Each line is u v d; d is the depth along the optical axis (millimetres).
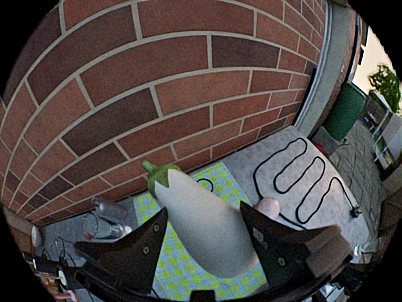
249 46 168
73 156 154
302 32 142
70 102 96
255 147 384
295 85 323
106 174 239
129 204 276
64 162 143
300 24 118
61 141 118
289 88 322
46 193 126
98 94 123
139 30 88
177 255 195
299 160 334
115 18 54
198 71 180
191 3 77
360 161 970
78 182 198
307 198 246
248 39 154
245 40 155
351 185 788
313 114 1031
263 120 392
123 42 90
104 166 221
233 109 289
